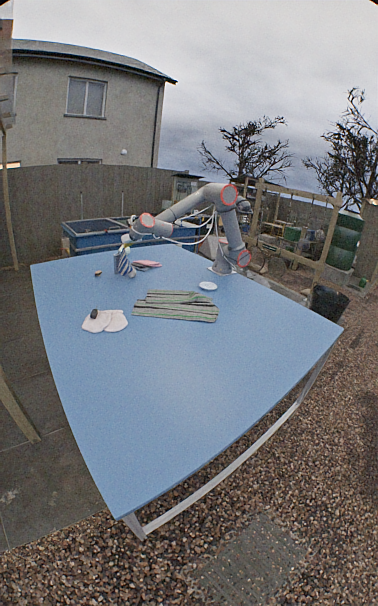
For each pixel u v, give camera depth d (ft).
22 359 5.517
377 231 14.713
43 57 10.175
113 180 13.099
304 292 11.702
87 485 3.153
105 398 1.962
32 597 1.268
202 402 2.064
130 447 1.578
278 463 3.886
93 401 1.908
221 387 2.251
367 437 4.265
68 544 2.180
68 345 2.517
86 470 3.400
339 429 4.557
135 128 19.000
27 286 9.396
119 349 2.589
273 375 2.454
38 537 2.115
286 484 3.465
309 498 3.156
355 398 5.434
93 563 2.010
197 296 3.681
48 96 12.575
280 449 4.171
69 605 1.345
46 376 5.193
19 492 2.655
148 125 19.585
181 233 11.673
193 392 2.163
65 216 12.285
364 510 2.722
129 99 16.894
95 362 2.349
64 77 12.329
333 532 2.489
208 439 1.721
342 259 13.774
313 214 35.276
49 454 3.482
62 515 2.564
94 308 3.306
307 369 2.571
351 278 16.481
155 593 1.771
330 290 9.913
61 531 2.332
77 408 1.807
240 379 2.370
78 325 2.888
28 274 10.593
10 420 3.853
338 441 4.250
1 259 10.736
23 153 14.013
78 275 4.322
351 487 3.213
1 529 1.981
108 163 19.389
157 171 14.641
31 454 3.365
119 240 9.678
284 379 2.405
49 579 1.602
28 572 1.578
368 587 1.432
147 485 1.328
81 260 5.109
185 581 1.971
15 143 13.121
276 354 2.793
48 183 10.654
